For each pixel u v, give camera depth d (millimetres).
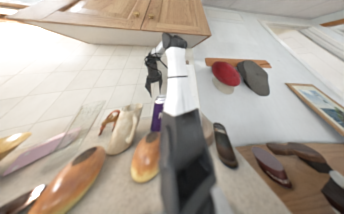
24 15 324
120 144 286
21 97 415
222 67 565
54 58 506
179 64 247
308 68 859
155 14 467
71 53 533
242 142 468
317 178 381
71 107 413
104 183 229
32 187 247
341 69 1228
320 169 404
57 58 508
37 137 369
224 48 816
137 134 339
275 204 208
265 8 1328
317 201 330
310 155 415
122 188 218
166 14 488
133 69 539
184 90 205
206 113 494
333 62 1267
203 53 730
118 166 253
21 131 373
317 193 345
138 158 241
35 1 717
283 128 543
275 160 379
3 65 466
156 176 230
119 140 288
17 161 293
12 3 485
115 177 235
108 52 572
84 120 399
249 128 504
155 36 465
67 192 208
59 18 340
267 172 358
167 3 561
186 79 229
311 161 412
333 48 1290
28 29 577
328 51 1316
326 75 1310
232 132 478
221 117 500
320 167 408
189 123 173
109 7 428
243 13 1349
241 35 995
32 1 712
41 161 298
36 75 457
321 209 318
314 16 1565
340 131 561
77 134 348
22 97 415
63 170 230
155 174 231
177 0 610
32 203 224
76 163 233
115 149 281
